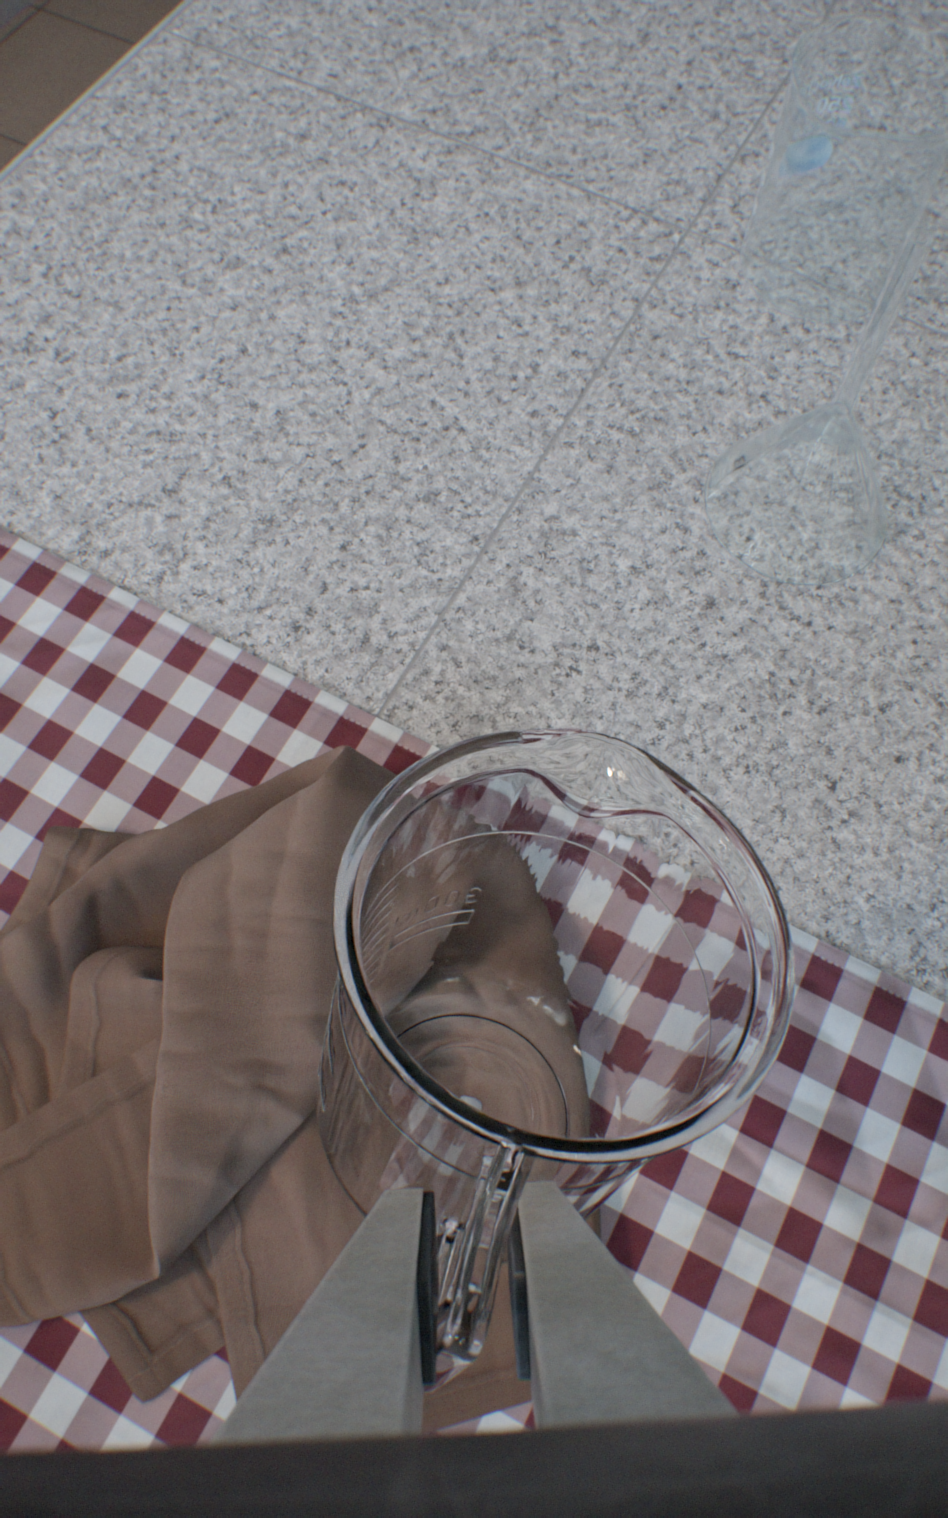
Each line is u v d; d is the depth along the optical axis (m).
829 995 0.368
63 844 0.370
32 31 1.898
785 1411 0.063
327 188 0.514
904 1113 0.353
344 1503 0.052
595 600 0.428
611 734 0.405
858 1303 0.330
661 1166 0.344
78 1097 0.342
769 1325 0.327
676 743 0.405
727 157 0.533
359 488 0.445
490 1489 0.053
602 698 0.411
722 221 0.515
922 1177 0.345
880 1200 0.342
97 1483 0.055
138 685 0.405
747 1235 0.337
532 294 0.491
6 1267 0.319
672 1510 0.050
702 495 0.450
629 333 0.484
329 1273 0.164
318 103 0.539
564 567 0.433
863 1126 0.351
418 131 0.533
